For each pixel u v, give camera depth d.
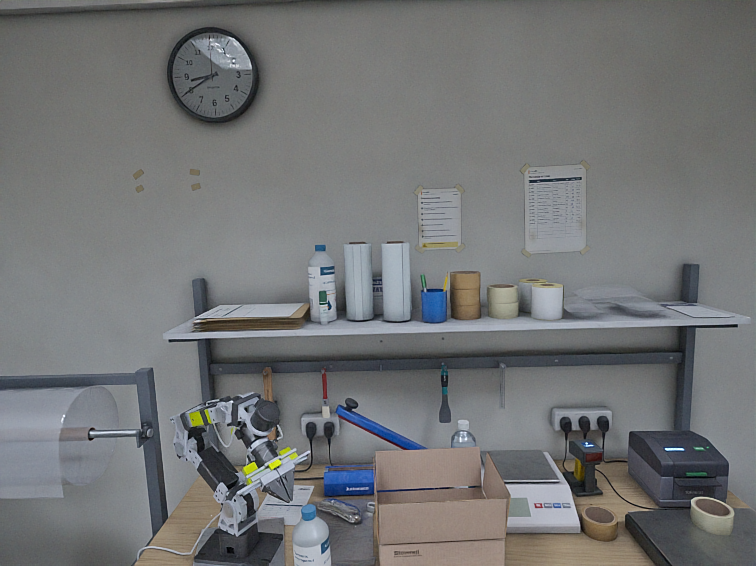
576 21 1.551
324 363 1.689
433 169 1.626
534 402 1.730
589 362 1.666
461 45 1.569
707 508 1.322
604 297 1.672
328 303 1.499
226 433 1.774
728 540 1.222
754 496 1.760
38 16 1.587
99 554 1.855
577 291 1.671
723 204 1.619
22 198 1.671
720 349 1.688
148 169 1.648
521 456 1.579
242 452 1.783
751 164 1.600
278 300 1.700
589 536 1.331
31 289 1.716
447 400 1.651
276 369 1.696
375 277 1.634
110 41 1.592
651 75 1.568
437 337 1.706
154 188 1.656
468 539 1.121
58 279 1.708
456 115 1.600
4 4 1.546
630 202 1.626
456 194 1.634
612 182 1.618
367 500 1.539
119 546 1.848
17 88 1.620
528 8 1.549
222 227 1.669
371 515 1.461
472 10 1.554
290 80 1.596
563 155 1.609
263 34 1.578
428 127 1.607
